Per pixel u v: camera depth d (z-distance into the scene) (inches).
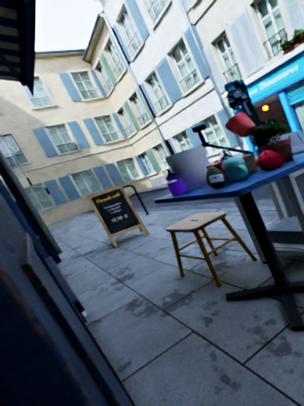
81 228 266.31
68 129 514.81
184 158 45.02
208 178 35.25
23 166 477.07
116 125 559.99
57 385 5.57
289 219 63.38
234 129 43.98
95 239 175.20
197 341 43.60
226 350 39.52
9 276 5.35
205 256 59.60
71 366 5.92
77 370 6.40
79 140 522.27
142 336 50.05
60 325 8.21
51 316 7.65
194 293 60.09
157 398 35.21
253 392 31.65
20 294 5.39
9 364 5.20
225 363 37.17
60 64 514.76
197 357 40.04
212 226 112.18
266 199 128.31
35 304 6.22
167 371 39.24
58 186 501.03
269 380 32.49
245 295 50.95
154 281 74.45
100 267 106.00
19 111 478.21
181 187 44.49
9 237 9.53
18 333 5.29
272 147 39.55
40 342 5.46
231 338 41.69
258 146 55.84
